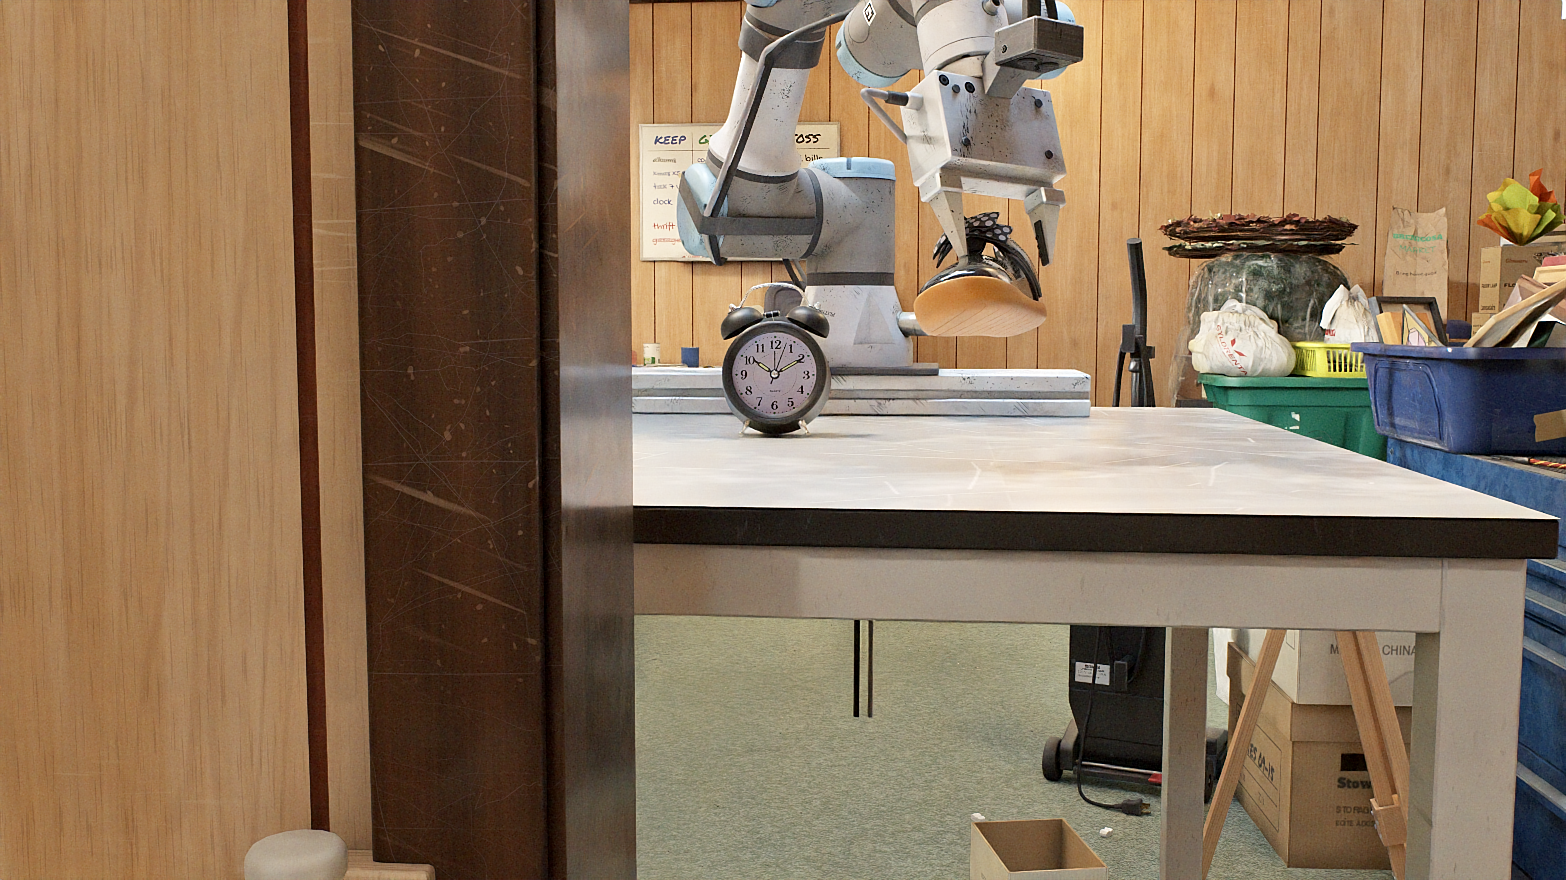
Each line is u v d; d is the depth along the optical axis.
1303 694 2.424
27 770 0.477
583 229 0.481
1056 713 3.452
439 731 0.451
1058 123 6.380
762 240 1.363
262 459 0.460
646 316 6.615
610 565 0.530
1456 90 6.222
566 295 0.458
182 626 0.468
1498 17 6.180
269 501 0.461
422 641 0.449
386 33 0.433
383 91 0.434
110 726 0.473
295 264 0.454
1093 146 6.375
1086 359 6.460
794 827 2.675
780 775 2.981
